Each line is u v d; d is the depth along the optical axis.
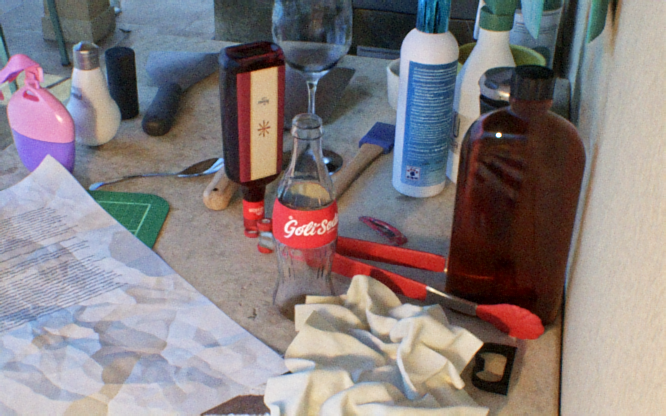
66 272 0.819
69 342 0.736
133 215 0.906
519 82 0.681
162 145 1.043
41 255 0.840
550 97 0.687
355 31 1.403
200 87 1.187
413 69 0.889
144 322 0.763
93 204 0.919
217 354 0.725
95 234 0.873
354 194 0.959
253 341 0.742
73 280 0.810
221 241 0.874
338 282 0.822
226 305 0.788
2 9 4.188
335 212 0.728
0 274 0.815
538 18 0.685
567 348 0.714
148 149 1.034
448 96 0.905
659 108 0.412
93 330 0.752
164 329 0.756
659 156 0.393
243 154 0.836
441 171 0.947
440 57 0.879
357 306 0.768
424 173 0.939
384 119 1.119
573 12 1.531
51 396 0.678
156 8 4.261
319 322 0.723
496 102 0.807
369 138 1.048
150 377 0.699
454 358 0.708
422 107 0.903
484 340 0.757
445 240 0.887
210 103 1.145
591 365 0.535
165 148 1.037
